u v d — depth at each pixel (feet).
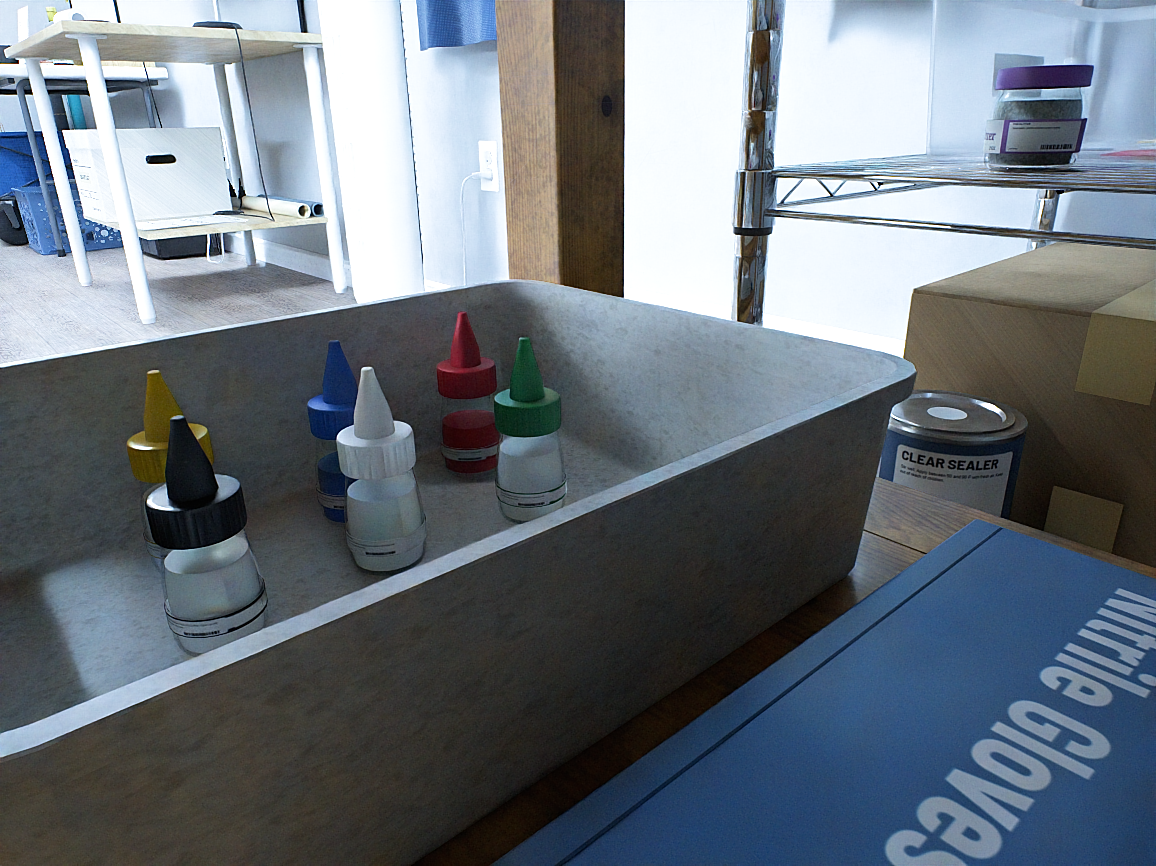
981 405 2.045
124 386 1.267
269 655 0.522
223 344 1.354
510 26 1.682
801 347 1.217
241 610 1.007
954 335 2.149
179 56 8.389
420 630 0.633
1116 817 0.502
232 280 9.103
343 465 1.146
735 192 1.887
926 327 2.199
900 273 3.932
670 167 4.865
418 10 6.098
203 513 0.947
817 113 4.049
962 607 0.718
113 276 9.508
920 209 3.777
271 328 1.402
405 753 0.672
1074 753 0.553
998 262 2.552
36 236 11.246
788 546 1.013
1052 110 1.576
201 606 0.984
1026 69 1.571
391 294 5.378
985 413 1.990
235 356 1.370
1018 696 0.607
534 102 1.685
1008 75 1.605
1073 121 1.575
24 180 12.004
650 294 5.181
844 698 0.609
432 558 1.251
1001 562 0.789
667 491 0.758
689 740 0.571
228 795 0.564
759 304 1.966
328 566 1.235
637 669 0.873
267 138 9.351
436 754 0.699
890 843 0.487
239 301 7.995
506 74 1.731
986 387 2.123
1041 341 1.994
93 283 9.098
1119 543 1.985
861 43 3.789
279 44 7.381
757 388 1.292
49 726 0.457
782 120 4.209
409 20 6.559
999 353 2.076
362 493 1.177
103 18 8.084
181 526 0.944
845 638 0.679
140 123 13.097
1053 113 1.578
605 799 0.523
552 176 1.702
